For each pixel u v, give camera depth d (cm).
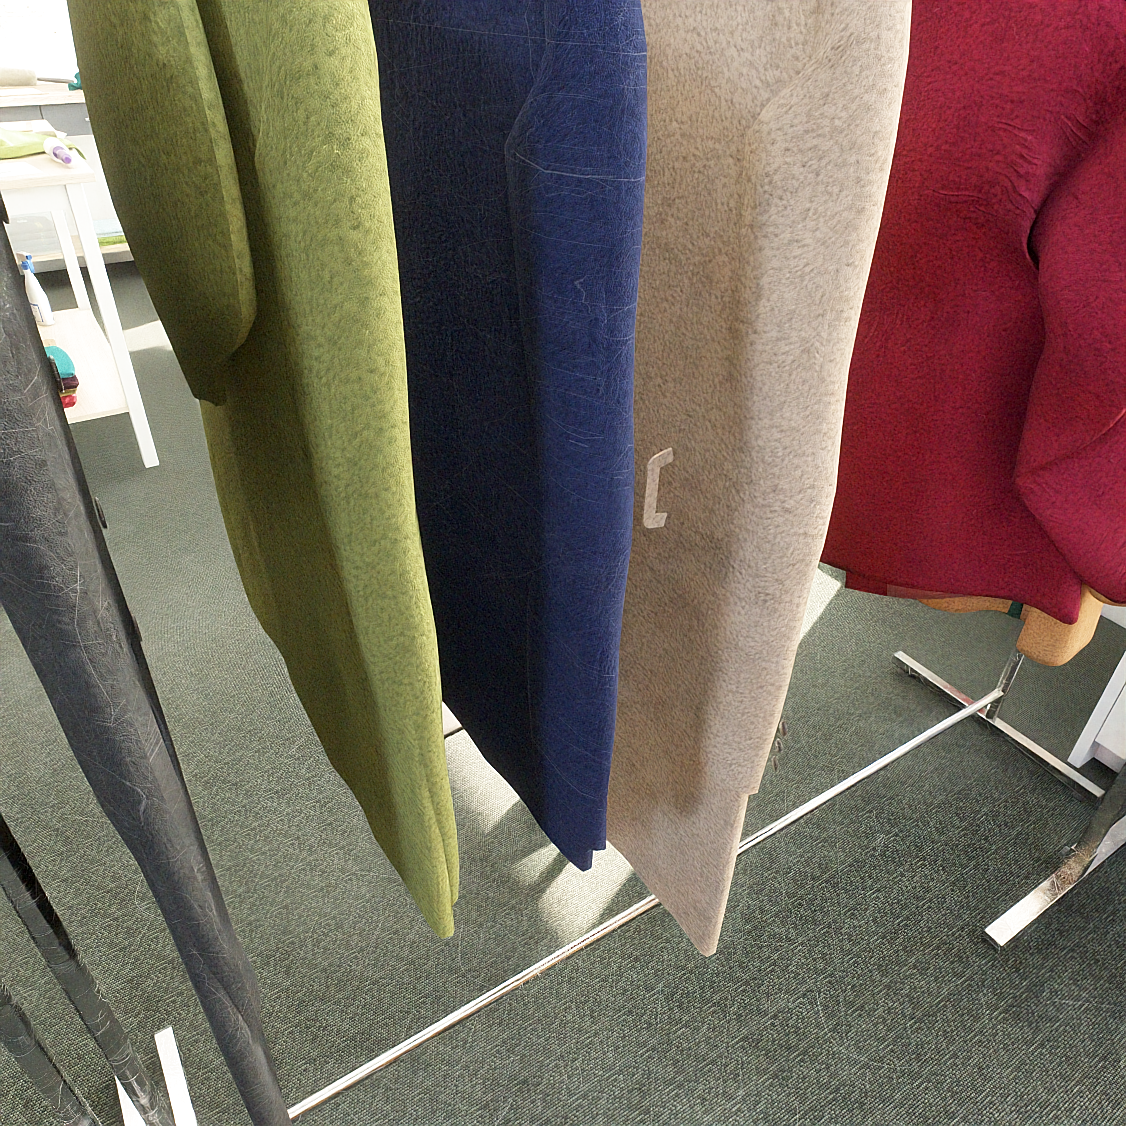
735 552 64.4
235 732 179.0
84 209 230.1
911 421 82.0
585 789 60.0
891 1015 131.7
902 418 82.4
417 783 52.1
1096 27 57.8
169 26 34.3
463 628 70.7
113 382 277.5
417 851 57.3
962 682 196.0
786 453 57.0
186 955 47.8
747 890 149.8
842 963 138.8
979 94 65.0
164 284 47.3
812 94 46.2
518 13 39.1
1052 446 73.8
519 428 50.9
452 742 177.9
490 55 41.7
